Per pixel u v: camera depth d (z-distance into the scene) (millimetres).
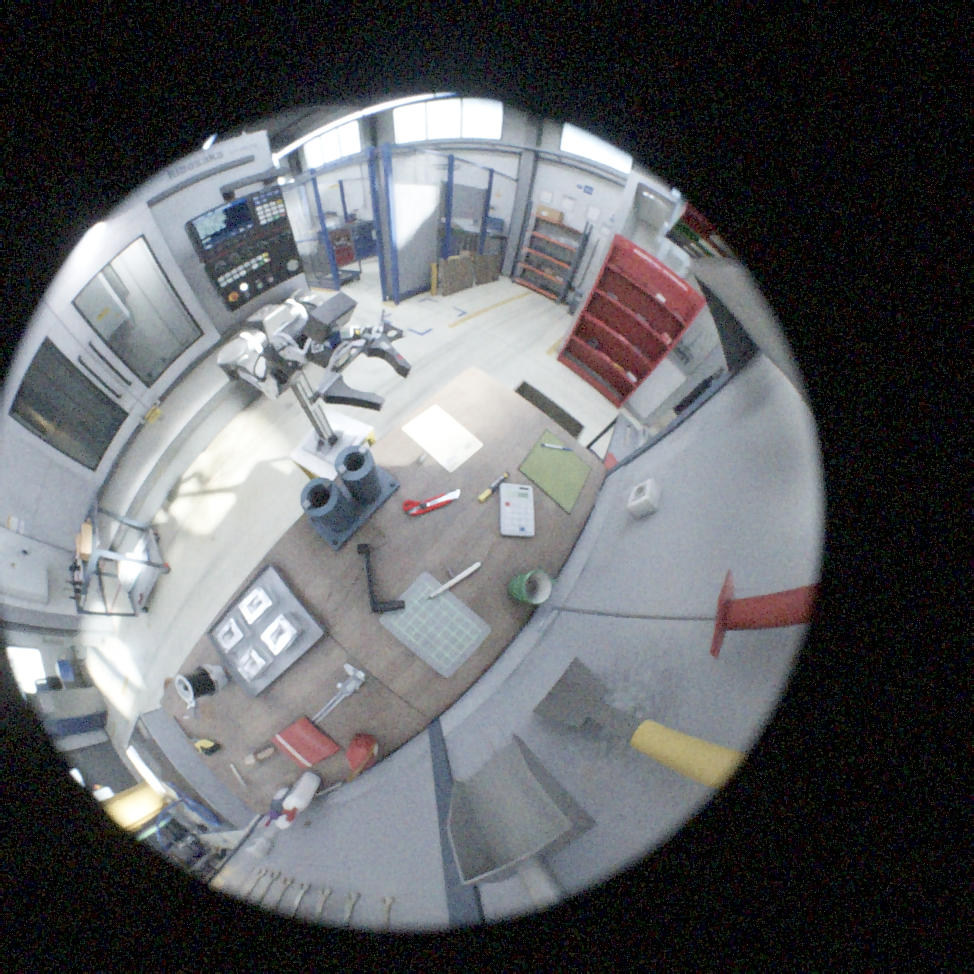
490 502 637
